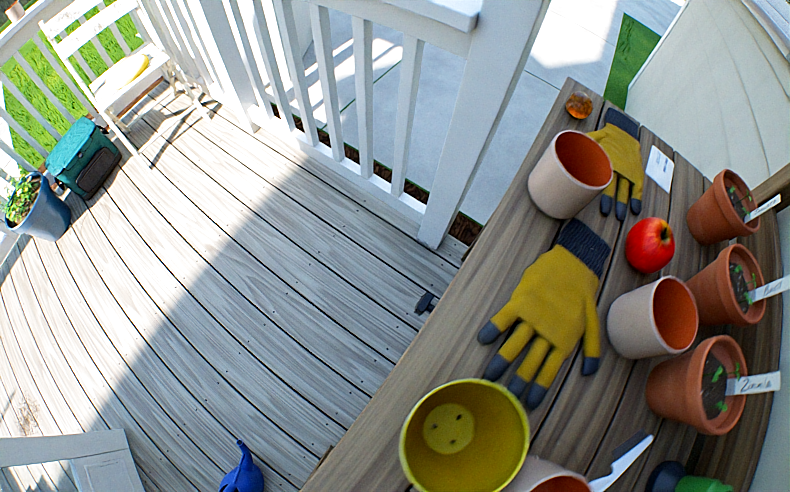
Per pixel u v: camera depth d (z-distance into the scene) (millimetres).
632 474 237
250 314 1116
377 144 1448
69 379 921
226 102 1413
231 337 1076
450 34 515
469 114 616
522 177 387
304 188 1341
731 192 313
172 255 1194
